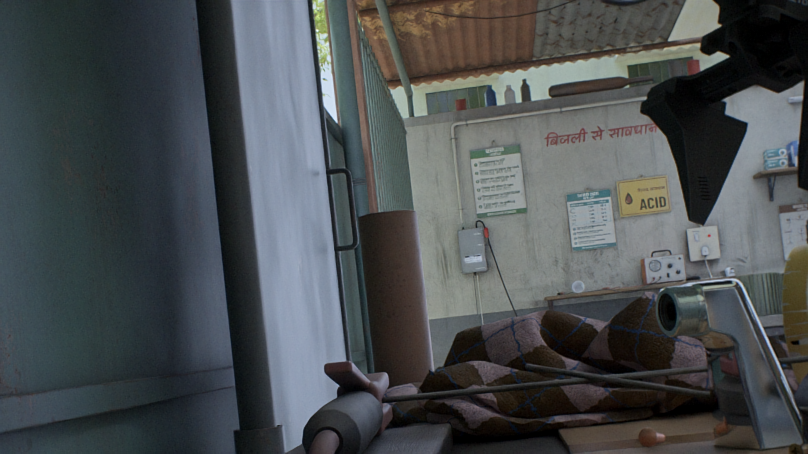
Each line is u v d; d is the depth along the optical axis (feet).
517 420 2.580
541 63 21.558
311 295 5.625
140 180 4.566
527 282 21.707
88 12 4.162
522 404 2.638
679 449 1.954
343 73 10.920
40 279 3.438
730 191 21.190
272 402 4.076
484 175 21.850
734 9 1.993
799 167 1.818
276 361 4.556
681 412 2.853
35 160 3.505
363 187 10.892
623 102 21.481
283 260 4.966
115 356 4.032
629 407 2.598
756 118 21.153
